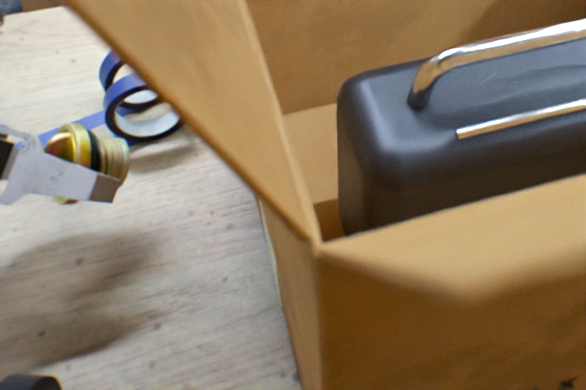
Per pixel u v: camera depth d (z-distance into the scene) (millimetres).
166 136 587
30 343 469
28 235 524
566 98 404
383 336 287
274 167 234
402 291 266
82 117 603
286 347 466
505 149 389
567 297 316
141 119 601
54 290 494
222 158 195
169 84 176
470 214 195
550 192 203
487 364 341
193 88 193
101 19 155
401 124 390
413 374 322
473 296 95
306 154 570
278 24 531
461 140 386
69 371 456
